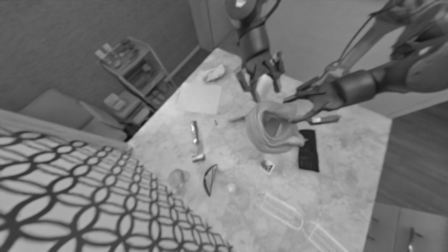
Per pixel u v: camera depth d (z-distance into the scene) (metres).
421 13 0.210
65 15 0.816
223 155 0.583
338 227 0.448
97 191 0.290
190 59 2.030
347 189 0.492
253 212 0.487
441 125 1.324
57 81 0.932
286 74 1.621
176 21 1.522
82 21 0.893
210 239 0.405
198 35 1.916
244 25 0.228
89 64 1.043
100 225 0.227
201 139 0.622
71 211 0.216
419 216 0.585
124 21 1.100
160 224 0.325
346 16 0.915
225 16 1.890
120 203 0.303
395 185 1.150
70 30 0.866
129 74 1.362
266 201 0.497
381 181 1.172
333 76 0.514
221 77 0.769
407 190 1.126
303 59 1.347
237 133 0.620
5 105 0.782
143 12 1.188
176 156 0.598
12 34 0.689
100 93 1.215
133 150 0.627
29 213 0.176
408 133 1.321
